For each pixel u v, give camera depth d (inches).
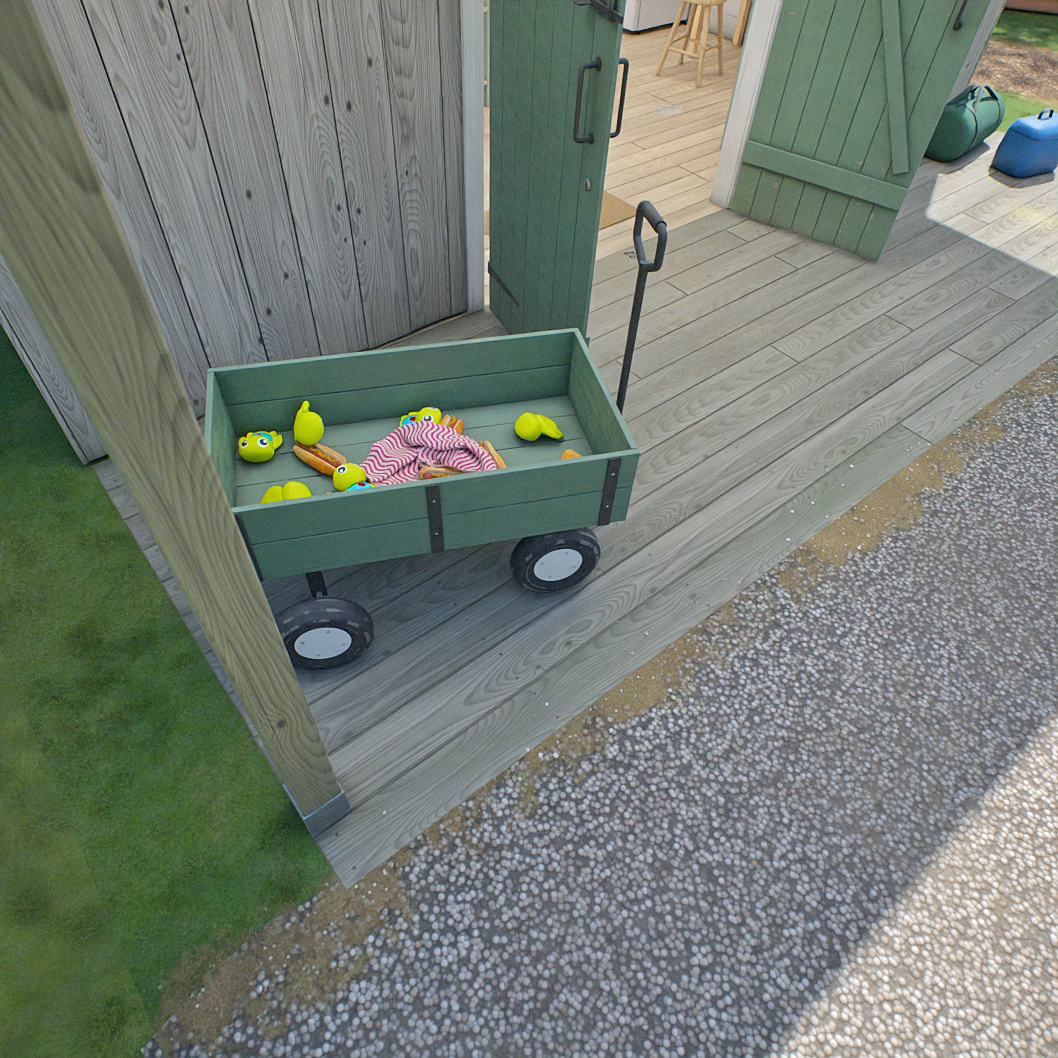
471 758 69.16
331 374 74.27
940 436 101.93
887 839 65.81
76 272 25.10
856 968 59.08
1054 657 79.06
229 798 66.06
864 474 96.40
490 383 80.00
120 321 27.03
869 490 94.49
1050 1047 56.16
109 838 63.48
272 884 61.56
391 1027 55.35
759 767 69.73
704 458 97.27
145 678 73.48
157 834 63.83
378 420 79.96
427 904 60.92
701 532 88.74
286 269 92.81
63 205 23.67
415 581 82.35
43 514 86.90
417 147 94.08
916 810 67.62
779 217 137.46
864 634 80.06
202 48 72.69
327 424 78.83
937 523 91.25
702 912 61.31
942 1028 56.67
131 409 29.41
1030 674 77.56
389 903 60.83
